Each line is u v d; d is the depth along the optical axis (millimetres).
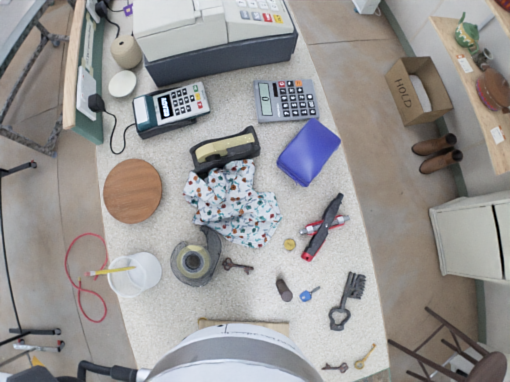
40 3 914
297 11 1765
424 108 1562
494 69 907
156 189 573
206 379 57
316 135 517
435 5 1248
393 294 1405
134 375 99
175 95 583
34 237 1430
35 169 1516
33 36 1744
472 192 1392
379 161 1555
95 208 1477
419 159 1563
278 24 508
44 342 1294
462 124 1371
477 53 1030
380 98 1638
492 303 1227
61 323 1331
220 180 559
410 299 1397
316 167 508
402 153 1568
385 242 1464
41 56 1695
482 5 908
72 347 1302
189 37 485
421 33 1482
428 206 1507
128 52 575
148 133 573
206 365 65
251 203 532
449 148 1538
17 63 1690
